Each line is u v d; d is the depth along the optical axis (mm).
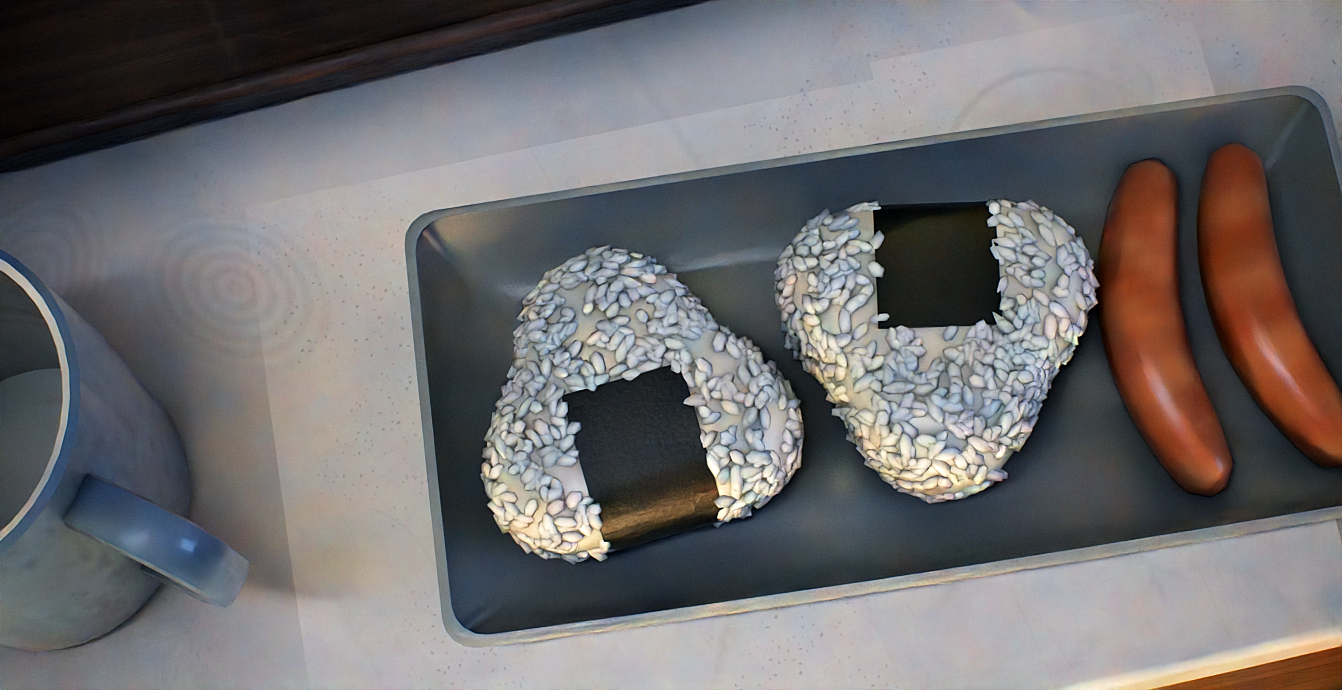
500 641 484
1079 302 483
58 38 558
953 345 478
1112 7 541
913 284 482
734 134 538
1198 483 484
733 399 478
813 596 481
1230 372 503
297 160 547
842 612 499
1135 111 510
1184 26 538
